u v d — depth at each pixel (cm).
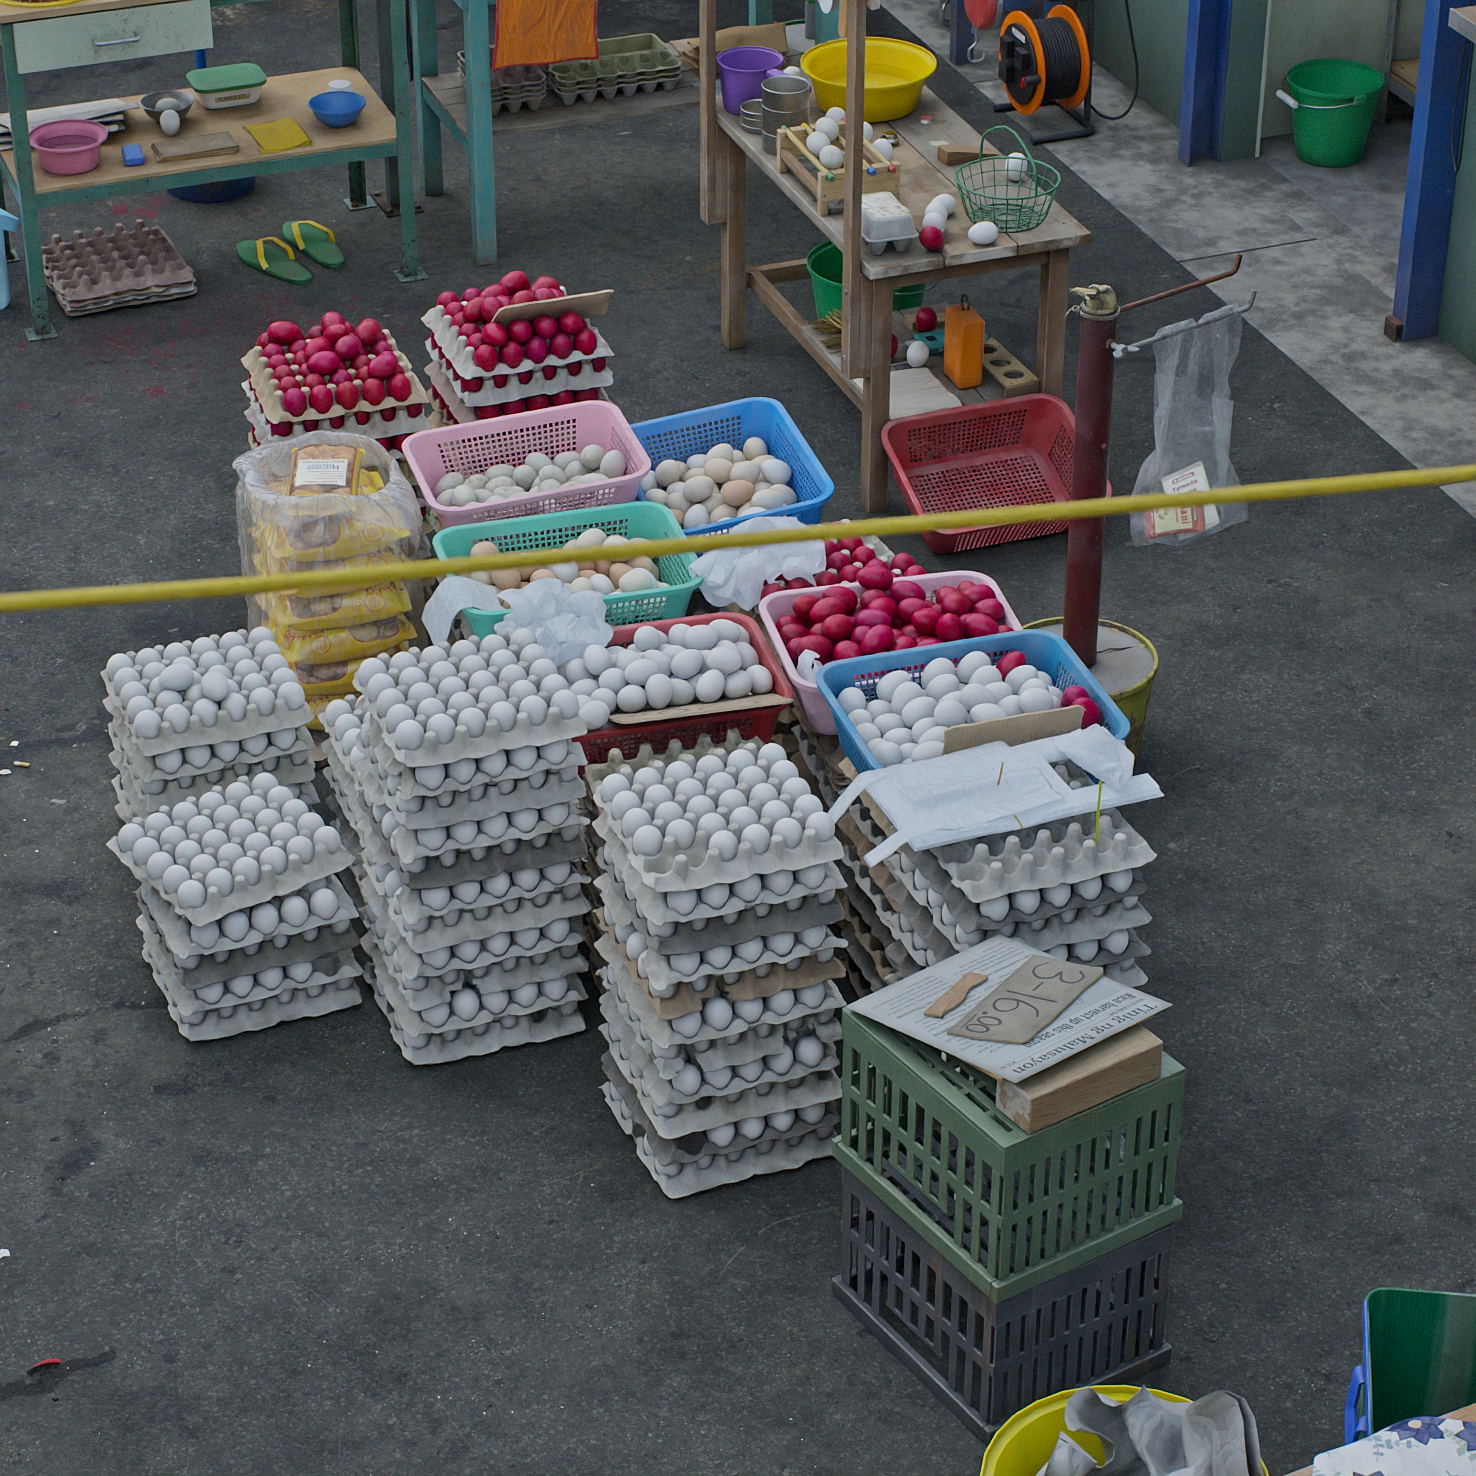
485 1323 508.4
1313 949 585.6
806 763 590.0
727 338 771.8
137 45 753.0
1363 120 850.4
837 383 729.0
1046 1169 497.6
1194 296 796.0
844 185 676.2
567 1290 514.4
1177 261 811.7
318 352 653.5
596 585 604.5
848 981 578.0
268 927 556.6
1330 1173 536.9
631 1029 535.6
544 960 559.4
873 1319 505.0
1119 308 592.4
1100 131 875.4
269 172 779.4
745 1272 517.8
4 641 669.1
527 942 553.0
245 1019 564.7
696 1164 531.2
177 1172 536.9
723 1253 521.3
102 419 745.9
